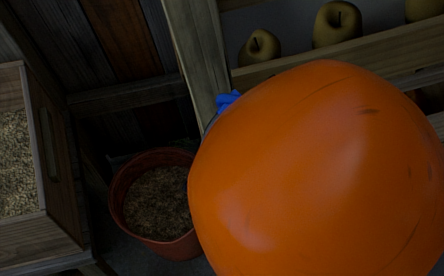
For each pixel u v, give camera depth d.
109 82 1.574
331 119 0.213
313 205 0.211
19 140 1.371
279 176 0.212
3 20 1.264
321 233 0.215
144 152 1.634
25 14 1.338
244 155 0.222
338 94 0.219
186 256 1.726
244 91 0.651
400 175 0.219
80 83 1.555
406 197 0.224
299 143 0.212
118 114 1.698
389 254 0.234
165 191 1.660
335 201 0.211
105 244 1.809
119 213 1.608
